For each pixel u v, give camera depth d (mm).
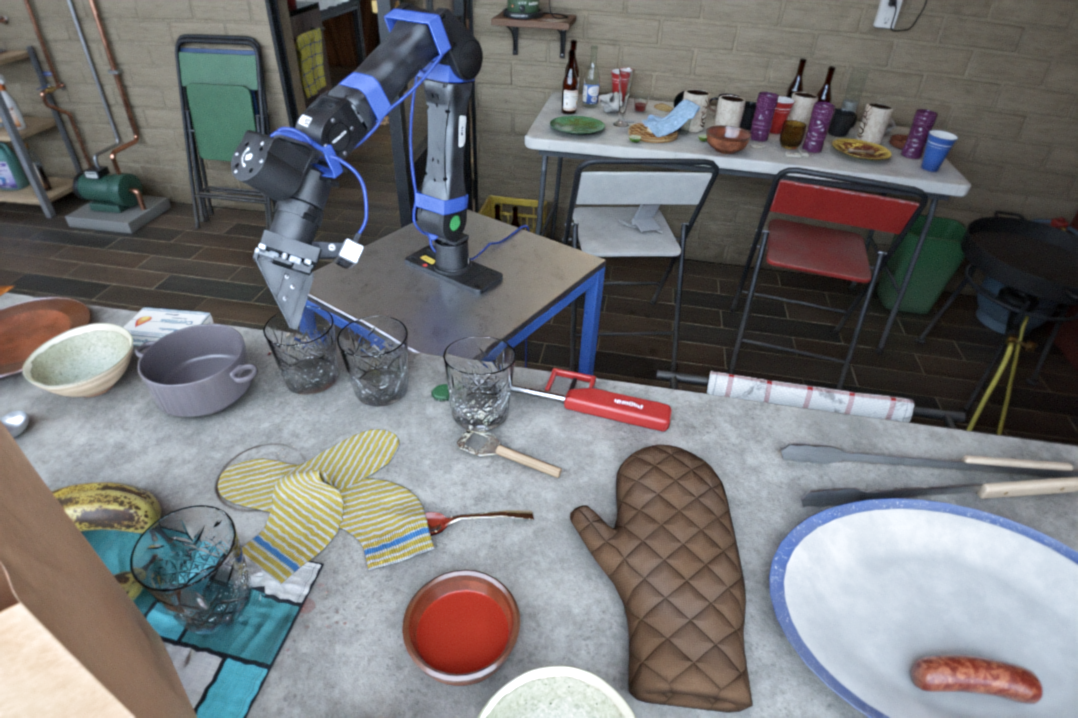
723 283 2776
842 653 523
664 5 2298
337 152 787
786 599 552
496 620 529
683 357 2333
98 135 3122
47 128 3021
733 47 2344
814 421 777
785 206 1921
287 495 650
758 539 633
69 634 285
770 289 2748
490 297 1065
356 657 523
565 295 1100
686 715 493
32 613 248
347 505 649
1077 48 2097
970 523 625
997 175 2429
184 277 2686
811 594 565
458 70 884
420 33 818
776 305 2645
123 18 2708
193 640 526
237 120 2794
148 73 2856
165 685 445
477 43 895
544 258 1180
